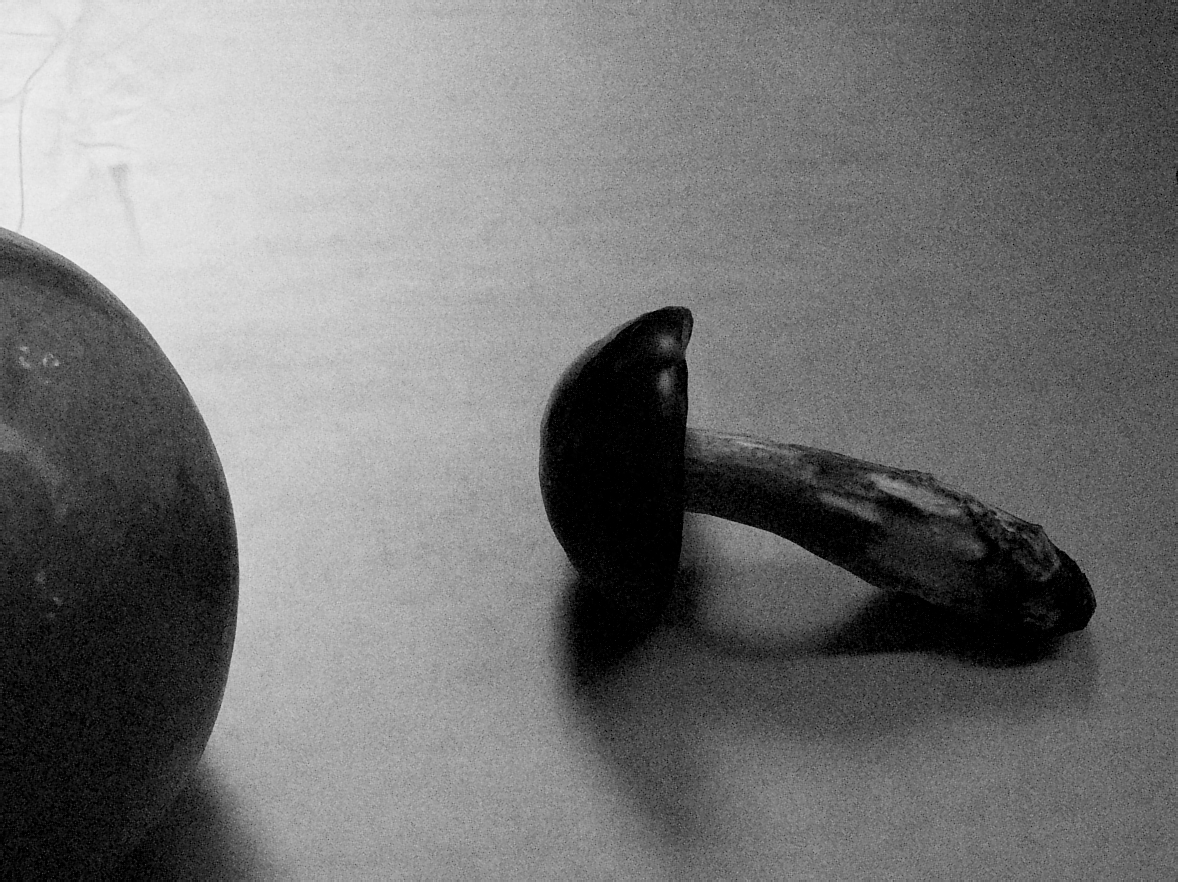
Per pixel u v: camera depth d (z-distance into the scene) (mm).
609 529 219
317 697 231
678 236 273
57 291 178
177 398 187
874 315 271
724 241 274
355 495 245
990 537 237
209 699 189
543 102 282
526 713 234
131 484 173
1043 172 289
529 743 232
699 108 286
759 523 231
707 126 284
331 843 222
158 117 271
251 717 228
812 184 281
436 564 242
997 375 269
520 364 259
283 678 231
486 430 253
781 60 293
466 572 242
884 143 288
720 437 230
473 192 272
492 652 237
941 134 290
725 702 238
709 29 294
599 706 235
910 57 297
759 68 291
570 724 234
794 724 238
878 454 260
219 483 190
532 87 283
